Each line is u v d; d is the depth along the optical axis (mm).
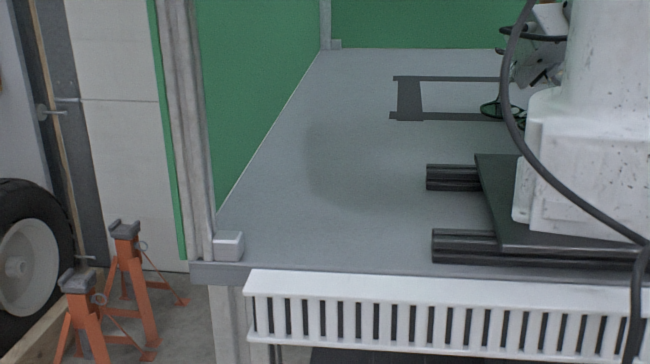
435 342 419
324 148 670
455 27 1149
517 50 659
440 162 626
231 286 477
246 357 509
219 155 528
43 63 1654
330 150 664
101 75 1583
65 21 1537
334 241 476
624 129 403
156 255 1785
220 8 517
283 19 797
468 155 643
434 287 420
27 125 1741
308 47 1024
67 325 1286
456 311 407
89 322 1284
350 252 460
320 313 424
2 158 1802
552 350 410
